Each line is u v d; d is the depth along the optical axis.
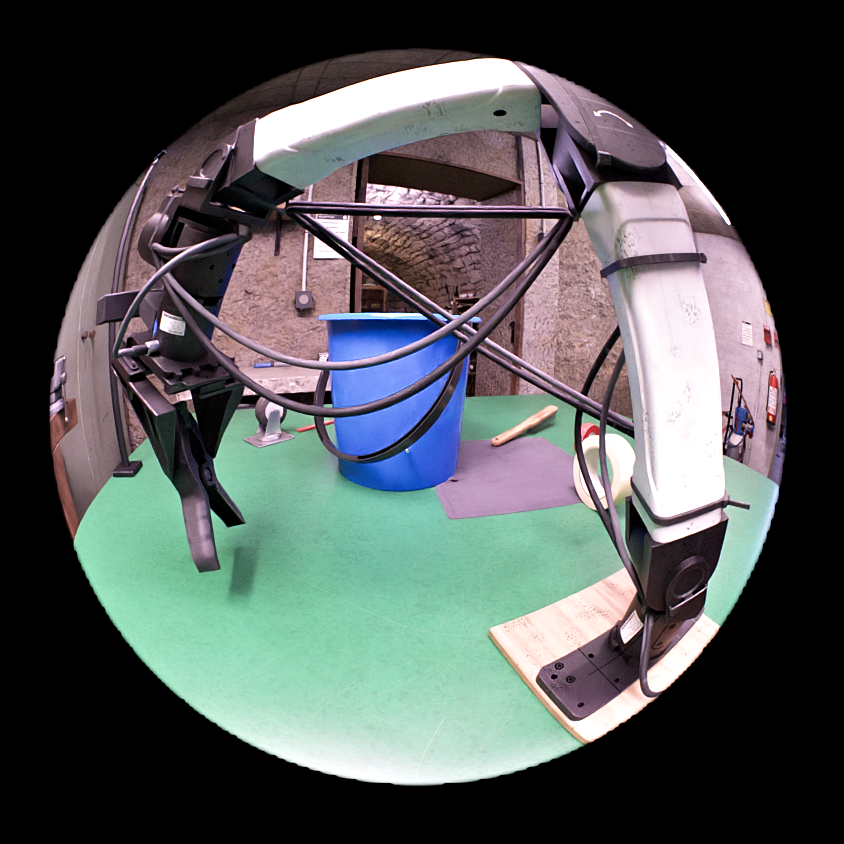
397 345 0.480
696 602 0.148
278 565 0.353
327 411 0.223
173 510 0.425
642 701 0.135
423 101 0.137
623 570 0.327
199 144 1.057
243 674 0.198
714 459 0.144
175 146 0.954
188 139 0.983
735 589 0.222
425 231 4.123
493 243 2.121
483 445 0.768
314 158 0.174
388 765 0.130
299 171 0.186
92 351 0.885
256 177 0.173
